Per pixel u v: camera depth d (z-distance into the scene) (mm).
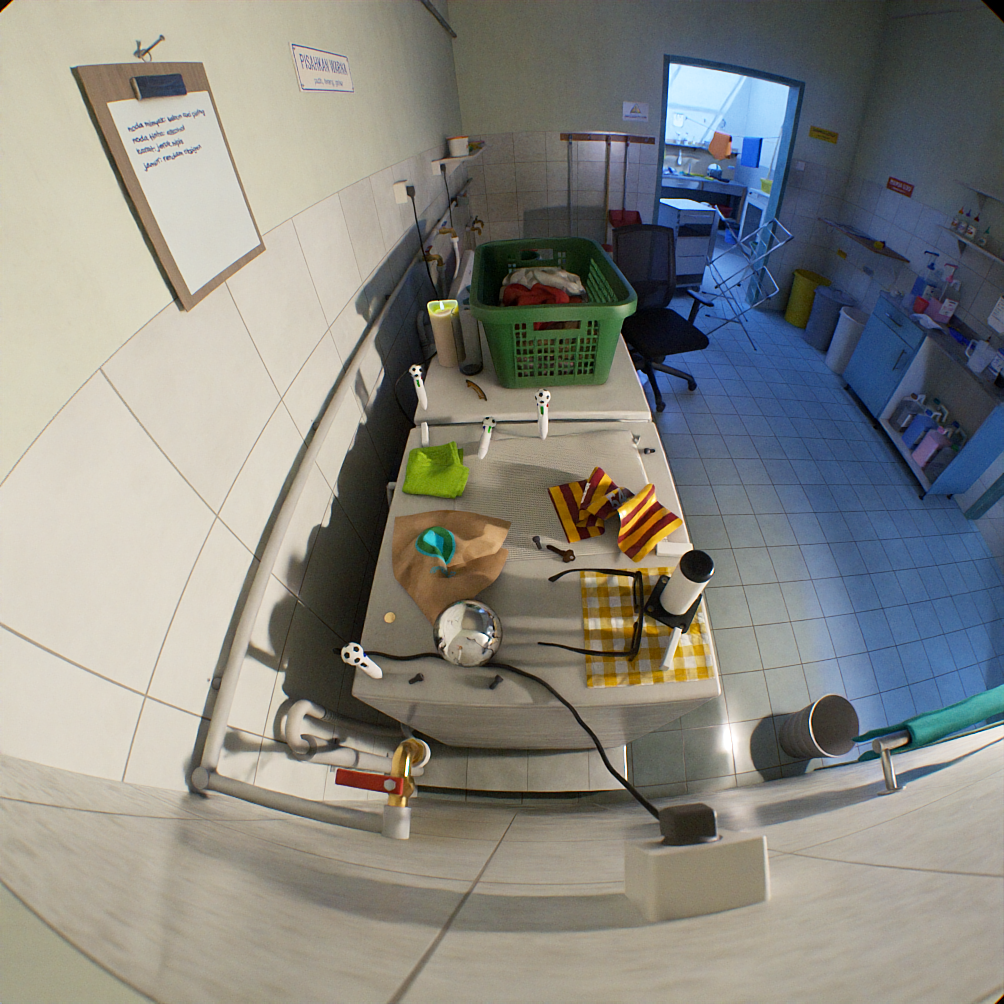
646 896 151
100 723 260
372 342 947
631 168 2494
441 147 1711
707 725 1308
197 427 437
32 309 196
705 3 1359
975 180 1052
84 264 238
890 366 1907
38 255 187
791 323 3105
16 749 168
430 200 1560
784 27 1340
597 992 79
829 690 1289
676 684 535
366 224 918
